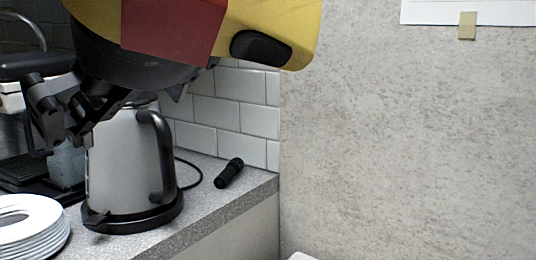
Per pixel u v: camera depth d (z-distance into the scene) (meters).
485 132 0.696
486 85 0.679
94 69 0.238
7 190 0.906
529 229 0.693
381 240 0.856
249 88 0.956
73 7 0.186
